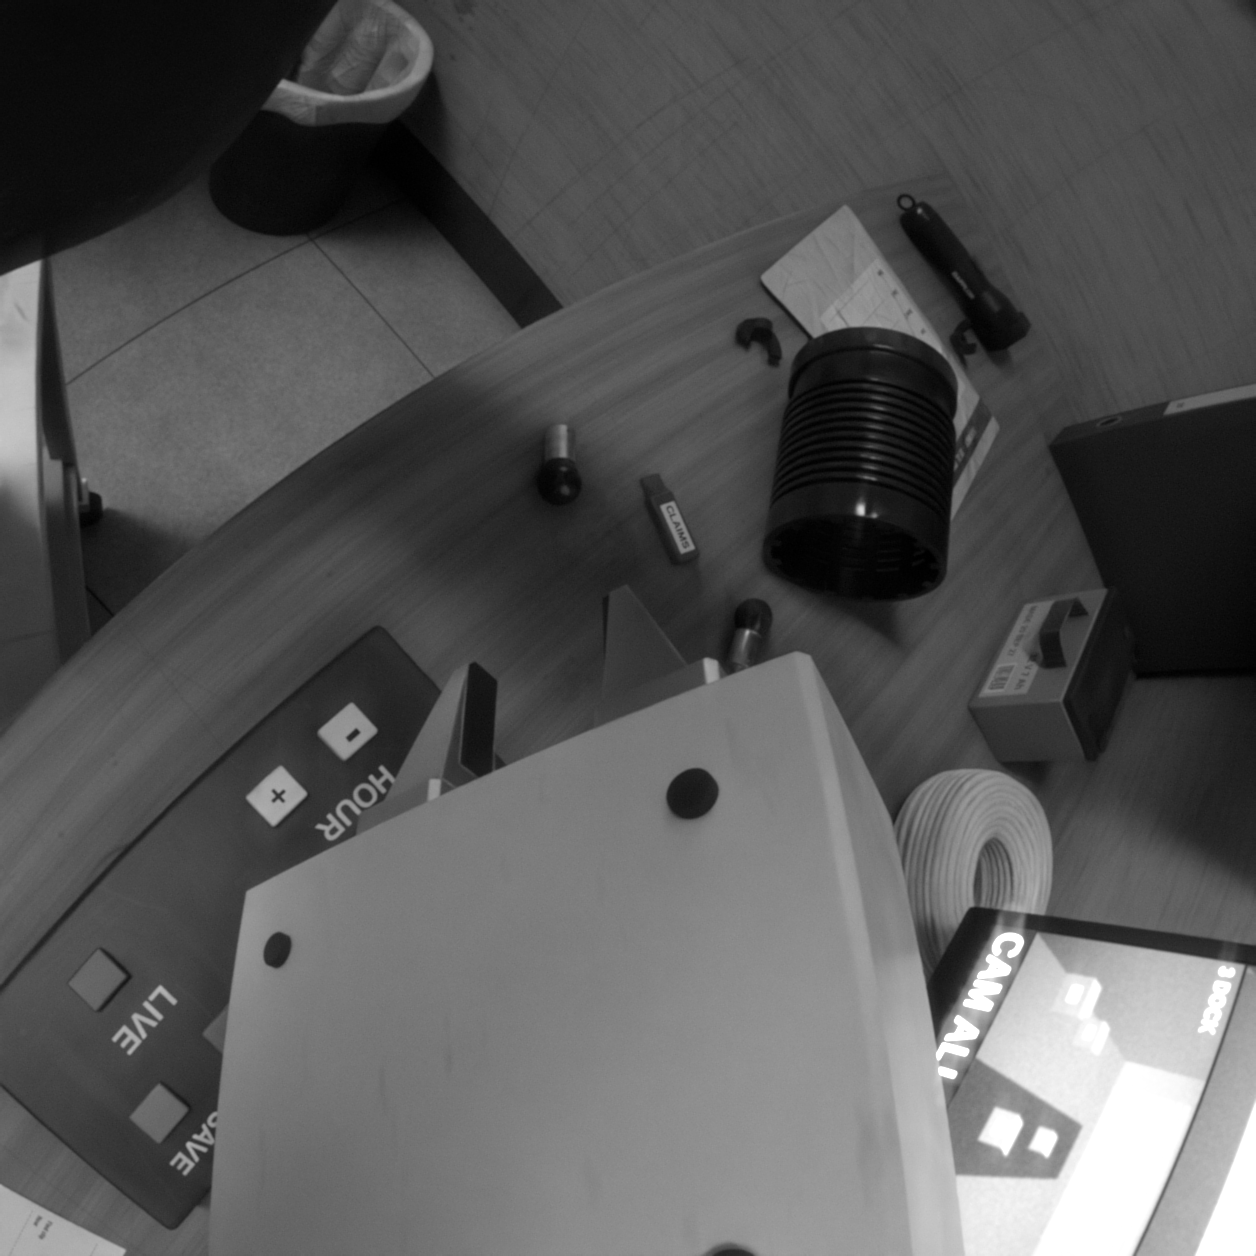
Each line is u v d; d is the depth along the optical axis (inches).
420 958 4.01
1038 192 18.13
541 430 13.46
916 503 13.83
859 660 19.40
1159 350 20.76
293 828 11.54
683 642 16.27
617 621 5.08
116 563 30.53
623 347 13.97
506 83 23.30
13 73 2.19
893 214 17.62
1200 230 15.58
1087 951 13.30
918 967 4.25
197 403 30.46
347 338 33.69
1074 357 23.43
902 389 13.54
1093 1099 11.60
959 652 21.84
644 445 14.78
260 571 11.29
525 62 21.82
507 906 3.80
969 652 22.14
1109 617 20.38
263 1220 4.11
